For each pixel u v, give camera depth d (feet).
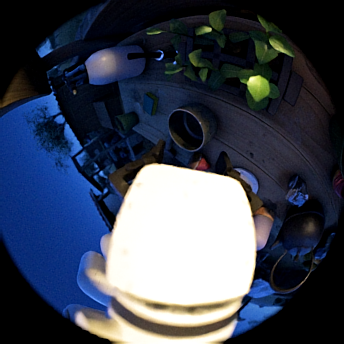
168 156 7.592
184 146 0.969
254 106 0.374
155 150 0.403
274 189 0.659
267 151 0.583
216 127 0.758
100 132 7.551
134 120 1.642
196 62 0.231
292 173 0.454
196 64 0.241
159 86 0.947
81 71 0.450
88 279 0.296
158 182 0.251
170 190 0.232
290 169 0.462
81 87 2.714
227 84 0.441
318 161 0.207
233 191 0.246
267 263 5.006
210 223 0.171
